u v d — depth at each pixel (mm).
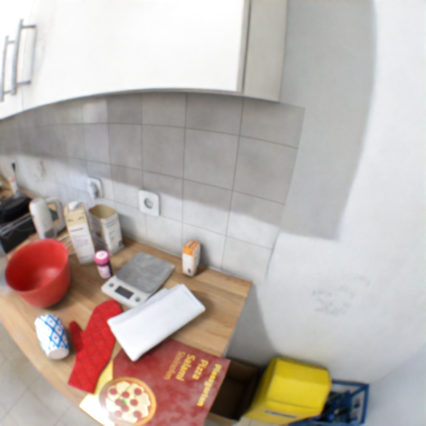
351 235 522
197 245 686
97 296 613
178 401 380
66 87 234
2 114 351
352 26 268
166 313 536
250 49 165
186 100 523
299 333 779
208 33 147
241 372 1079
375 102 345
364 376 771
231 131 522
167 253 818
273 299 742
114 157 712
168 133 591
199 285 700
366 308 599
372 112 360
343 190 481
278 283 699
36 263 610
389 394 568
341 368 799
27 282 562
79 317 536
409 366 551
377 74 307
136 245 840
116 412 329
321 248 579
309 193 524
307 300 685
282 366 799
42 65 229
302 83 402
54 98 252
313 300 675
